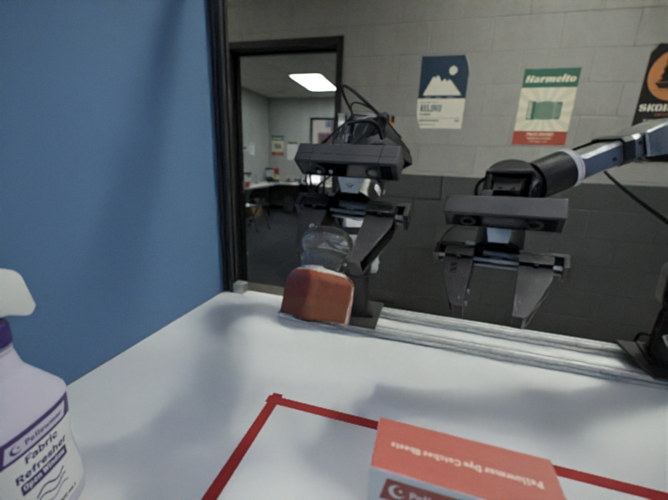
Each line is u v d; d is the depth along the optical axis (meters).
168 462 0.381
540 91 2.157
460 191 2.445
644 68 1.987
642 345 0.628
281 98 7.908
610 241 2.262
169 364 0.560
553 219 0.335
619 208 2.200
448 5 2.177
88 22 0.469
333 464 0.387
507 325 2.598
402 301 2.789
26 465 0.275
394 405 0.486
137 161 0.574
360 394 0.506
